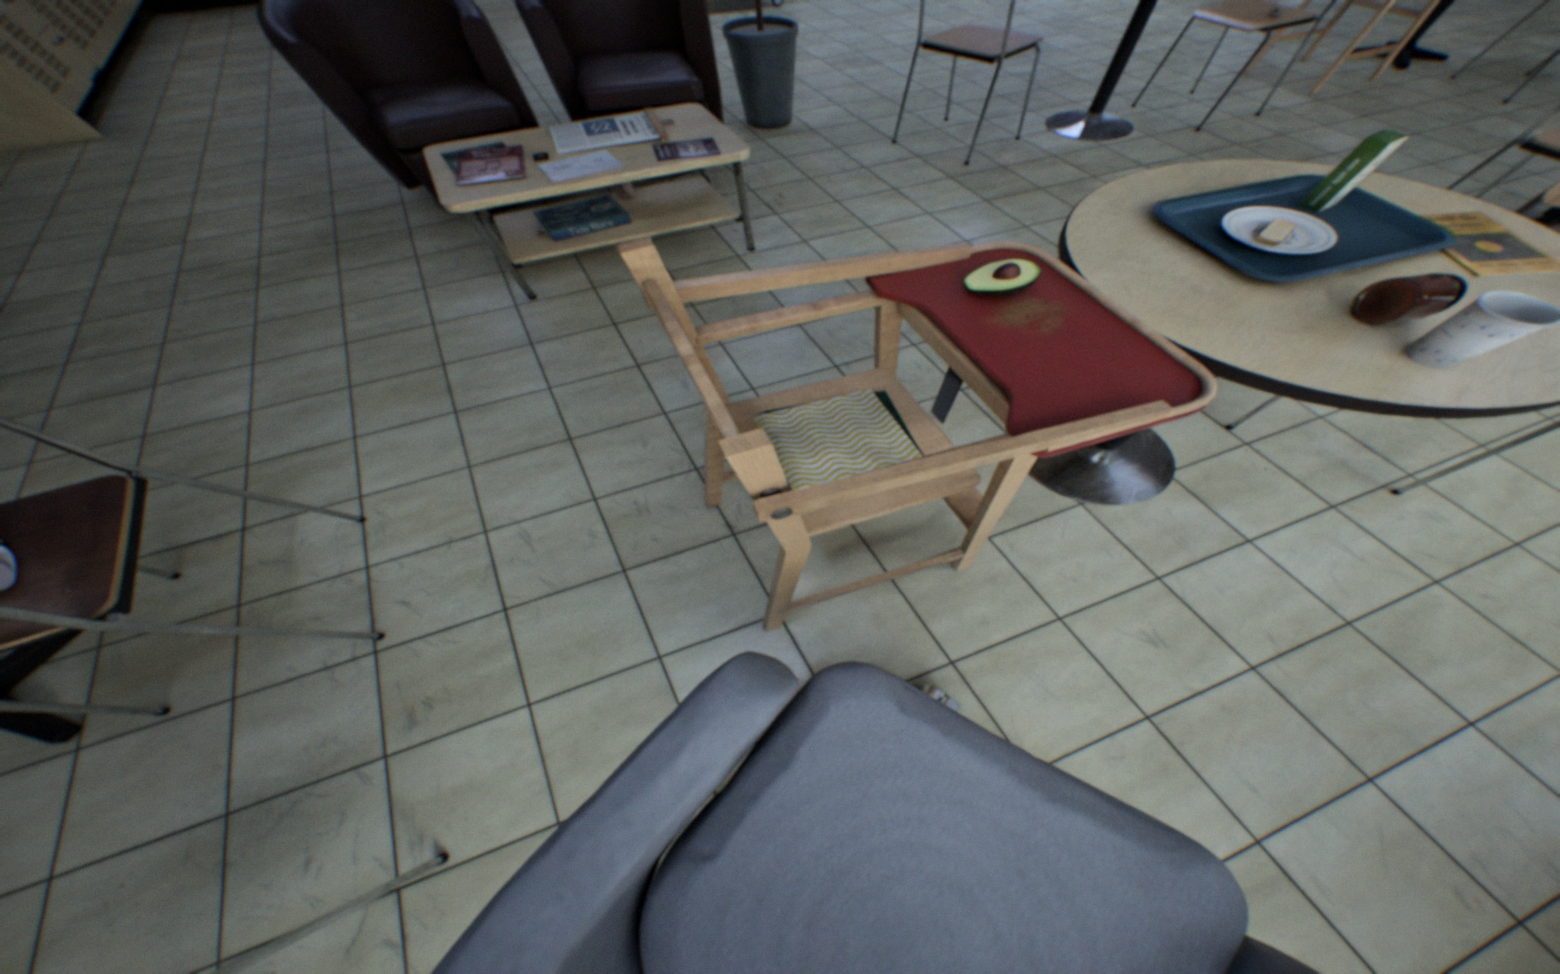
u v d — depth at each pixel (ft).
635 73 6.495
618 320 5.854
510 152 5.293
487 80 6.363
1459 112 8.590
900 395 2.798
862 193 7.385
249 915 2.915
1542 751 3.275
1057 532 4.222
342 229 7.053
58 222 7.278
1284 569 4.007
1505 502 4.317
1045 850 1.602
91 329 5.911
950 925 1.513
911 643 3.727
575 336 5.708
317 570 4.132
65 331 5.898
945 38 6.980
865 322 5.766
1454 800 3.135
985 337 2.118
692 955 1.475
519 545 4.232
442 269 6.478
